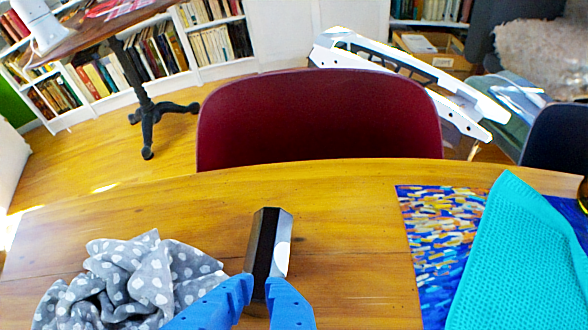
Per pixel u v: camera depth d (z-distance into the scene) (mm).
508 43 675
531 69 640
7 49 1443
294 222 414
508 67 737
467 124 536
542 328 253
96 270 391
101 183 1727
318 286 377
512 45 664
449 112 559
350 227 385
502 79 696
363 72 422
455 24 988
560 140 321
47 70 1640
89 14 1054
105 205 546
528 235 285
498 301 285
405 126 460
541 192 290
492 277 295
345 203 397
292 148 614
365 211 384
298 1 1146
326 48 738
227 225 447
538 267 271
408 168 379
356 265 368
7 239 1885
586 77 473
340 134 550
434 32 1106
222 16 1346
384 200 379
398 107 440
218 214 459
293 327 84
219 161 635
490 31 740
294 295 96
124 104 1937
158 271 379
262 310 363
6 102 2053
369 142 537
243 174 468
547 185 287
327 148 589
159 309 386
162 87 1807
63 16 1370
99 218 540
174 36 1454
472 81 745
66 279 520
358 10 1112
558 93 581
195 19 1349
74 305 408
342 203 399
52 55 1010
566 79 533
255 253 362
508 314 277
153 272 375
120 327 438
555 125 303
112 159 1773
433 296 322
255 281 351
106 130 1913
